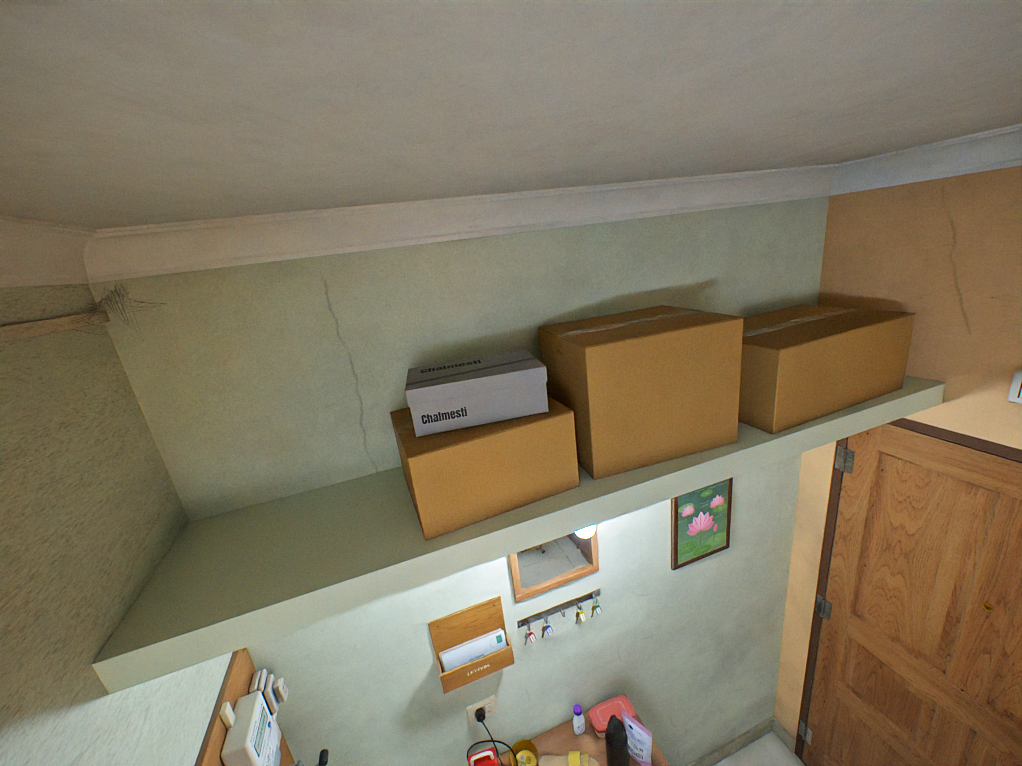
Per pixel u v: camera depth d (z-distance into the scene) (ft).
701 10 0.905
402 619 4.401
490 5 0.786
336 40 0.836
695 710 6.666
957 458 4.248
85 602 2.260
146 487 3.003
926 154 3.876
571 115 1.531
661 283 4.396
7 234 2.077
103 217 2.258
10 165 1.295
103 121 1.069
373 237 3.333
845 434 3.866
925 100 2.028
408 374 3.221
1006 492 3.952
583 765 5.031
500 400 2.980
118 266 2.857
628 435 3.262
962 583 4.454
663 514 5.290
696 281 4.538
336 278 3.363
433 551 2.733
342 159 1.722
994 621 4.245
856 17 1.036
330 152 1.601
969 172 3.714
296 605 2.508
